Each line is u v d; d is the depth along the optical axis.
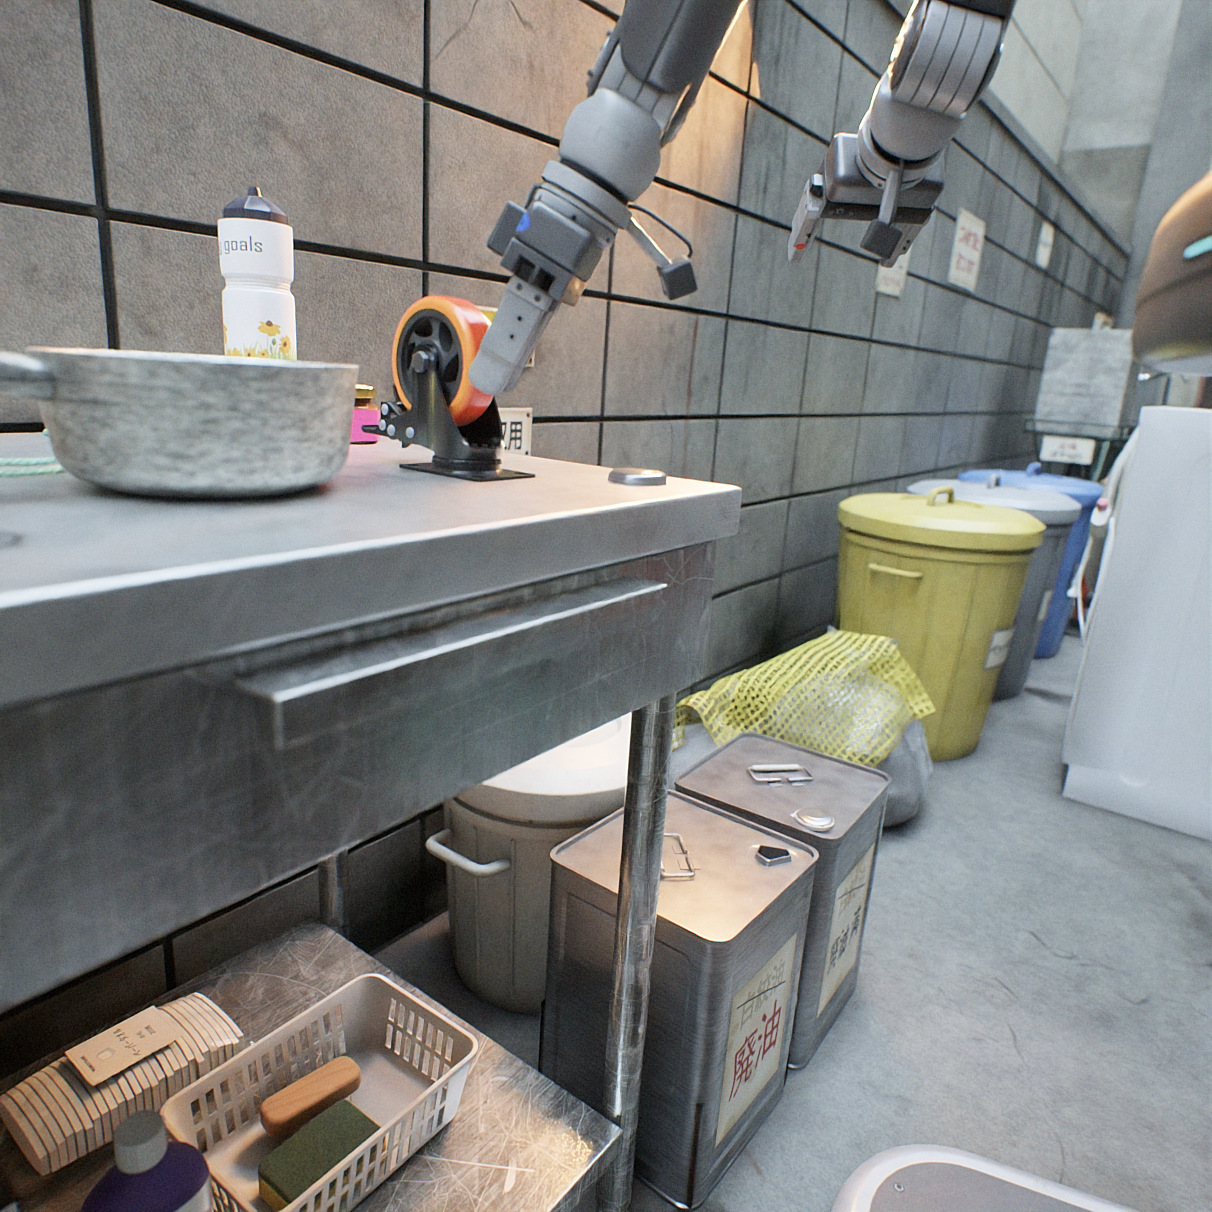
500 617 0.494
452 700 0.496
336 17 0.953
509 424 1.301
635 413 1.559
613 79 0.567
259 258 0.749
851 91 1.964
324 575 0.396
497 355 0.626
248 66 0.888
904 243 0.808
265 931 1.140
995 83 4.380
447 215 1.131
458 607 0.484
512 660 0.479
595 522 0.553
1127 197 5.512
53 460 0.588
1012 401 3.787
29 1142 0.739
